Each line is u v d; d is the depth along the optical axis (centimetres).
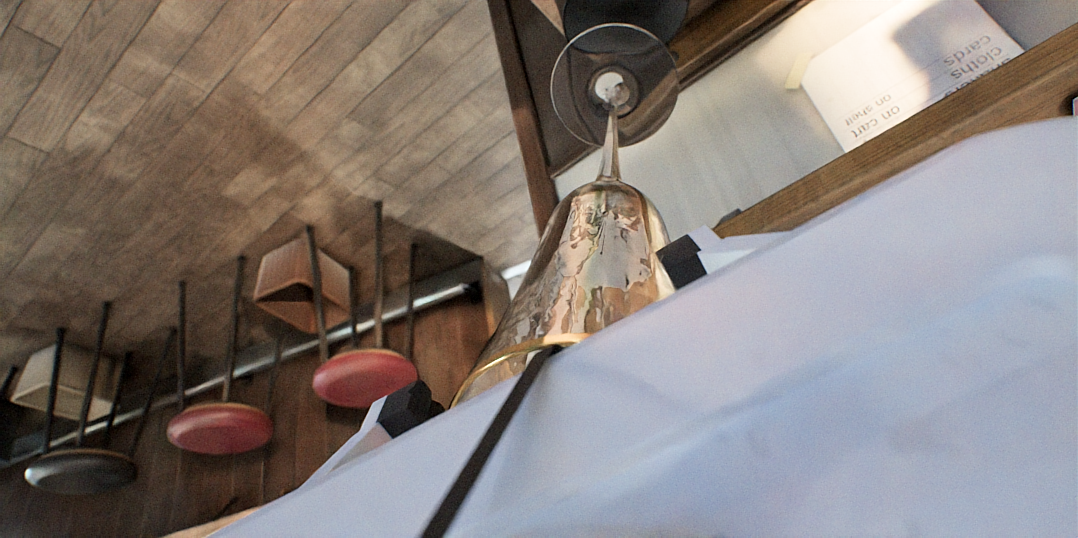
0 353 236.9
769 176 60.1
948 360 6.5
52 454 196.7
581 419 8.7
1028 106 29.8
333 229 213.2
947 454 5.2
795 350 7.5
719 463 7.0
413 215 214.8
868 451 5.7
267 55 154.9
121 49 146.6
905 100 53.6
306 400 240.8
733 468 6.8
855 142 55.2
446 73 169.1
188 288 225.2
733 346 8.3
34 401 238.4
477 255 240.7
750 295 9.2
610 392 8.9
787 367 7.4
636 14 53.5
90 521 252.2
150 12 140.7
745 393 7.4
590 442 8.2
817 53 61.4
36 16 136.8
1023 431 5.0
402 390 16.2
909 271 7.7
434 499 9.0
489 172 204.1
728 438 7.2
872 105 55.3
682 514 6.6
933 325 7.0
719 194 63.0
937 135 30.7
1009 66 29.7
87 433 256.7
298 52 155.8
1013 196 7.8
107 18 140.0
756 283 9.4
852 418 6.5
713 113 67.1
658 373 8.7
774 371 7.4
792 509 5.6
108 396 245.3
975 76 50.5
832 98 58.1
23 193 176.3
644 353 9.4
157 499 244.6
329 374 176.1
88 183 177.6
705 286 10.1
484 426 10.1
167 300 228.7
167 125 166.4
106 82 152.9
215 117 167.1
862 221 9.3
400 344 236.9
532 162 82.2
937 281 7.2
